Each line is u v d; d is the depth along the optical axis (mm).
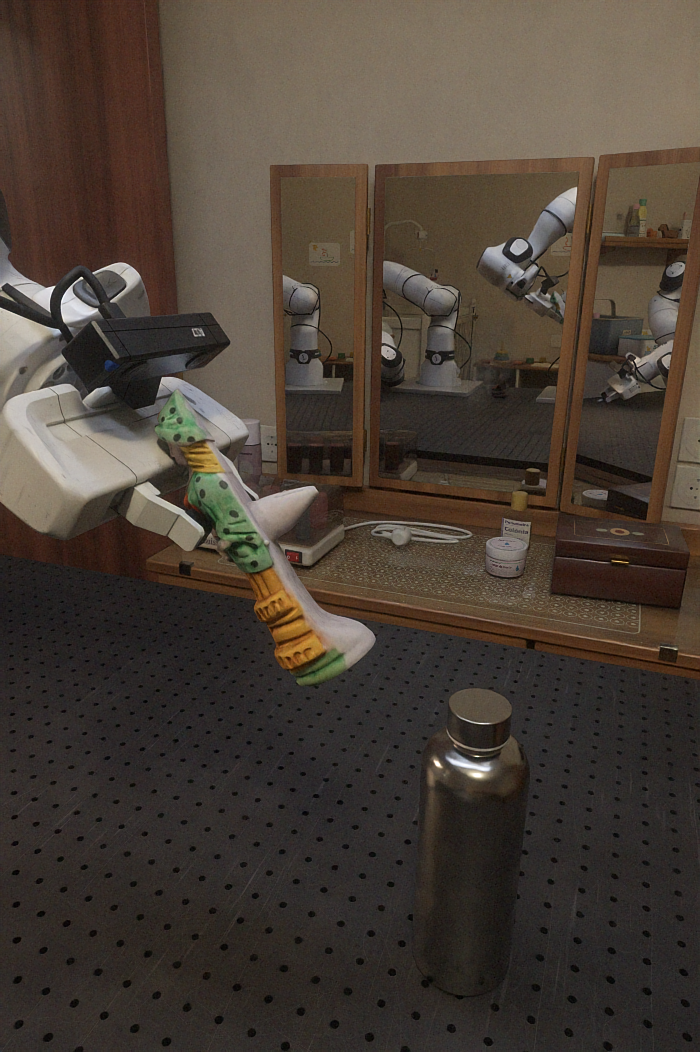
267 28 1373
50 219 1491
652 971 534
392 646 983
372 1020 498
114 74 1341
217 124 1465
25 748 770
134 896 592
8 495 390
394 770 743
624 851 644
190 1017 498
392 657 956
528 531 1346
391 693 876
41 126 1432
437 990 519
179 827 665
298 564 1278
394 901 590
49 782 720
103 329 386
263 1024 494
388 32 1302
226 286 1569
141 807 690
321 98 1378
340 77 1354
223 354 1623
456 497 1514
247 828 665
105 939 555
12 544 1832
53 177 1457
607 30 1186
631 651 1048
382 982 524
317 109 1387
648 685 899
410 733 802
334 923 570
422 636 1011
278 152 1439
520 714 838
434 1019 499
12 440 380
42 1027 491
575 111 1237
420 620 1162
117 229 1440
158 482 473
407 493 1539
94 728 804
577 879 614
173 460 453
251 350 1595
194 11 1411
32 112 1429
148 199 1394
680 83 1173
